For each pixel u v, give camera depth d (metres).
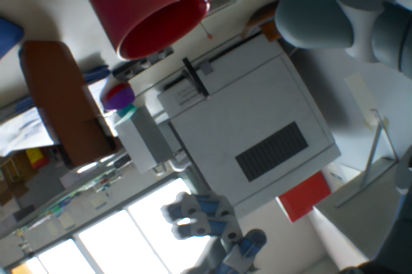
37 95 0.238
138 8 0.170
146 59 0.528
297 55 0.963
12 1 0.181
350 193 0.656
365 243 0.439
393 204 0.482
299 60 0.973
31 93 0.241
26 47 0.243
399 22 0.069
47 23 0.248
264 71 0.837
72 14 0.265
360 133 0.800
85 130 0.289
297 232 3.406
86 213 3.525
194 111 0.850
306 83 1.041
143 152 0.961
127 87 0.606
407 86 0.449
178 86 0.850
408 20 0.066
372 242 0.426
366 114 0.697
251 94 0.841
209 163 0.854
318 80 0.911
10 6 0.184
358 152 0.889
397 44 0.072
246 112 0.844
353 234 0.494
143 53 0.238
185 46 0.612
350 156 0.986
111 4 0.176
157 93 0.903
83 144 0.262
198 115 0.850
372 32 0.080
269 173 0.847
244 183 0.851
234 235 0.350
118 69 0.501
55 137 0.241
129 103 0.597
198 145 0.853
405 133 0.536
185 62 0.686
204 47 0.703
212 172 0.854
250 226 3.430
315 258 3.406
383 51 0.079
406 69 0.074
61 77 0.276
